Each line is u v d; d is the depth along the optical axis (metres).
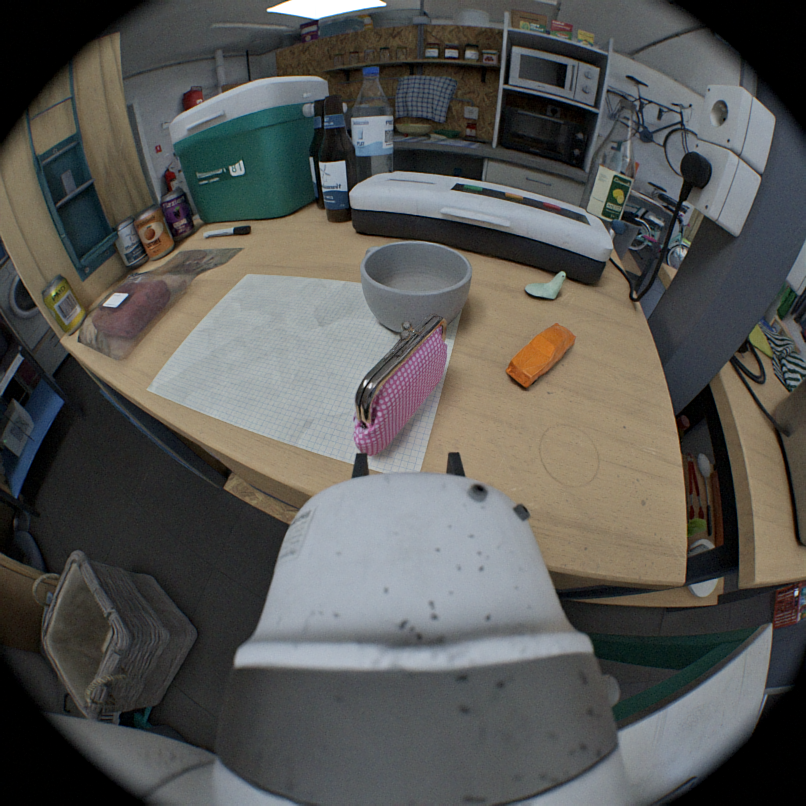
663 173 2.123
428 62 1.021
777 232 0.096
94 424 1.205
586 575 0.159
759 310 0.168
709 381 0.275
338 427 0.223
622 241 1.243
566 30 0.496
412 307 0.232
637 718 0.068
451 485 0.075
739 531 0.171
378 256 0.272
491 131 1.407
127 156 0.289
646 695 0.092
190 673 0.602
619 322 0.312
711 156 0.114
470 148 1.142
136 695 0.359
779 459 0.187
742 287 0.168
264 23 1.084
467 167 1.677
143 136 1.539
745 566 0.140
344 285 0.331
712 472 0.768
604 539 0.171
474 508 0.068
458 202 0.329
